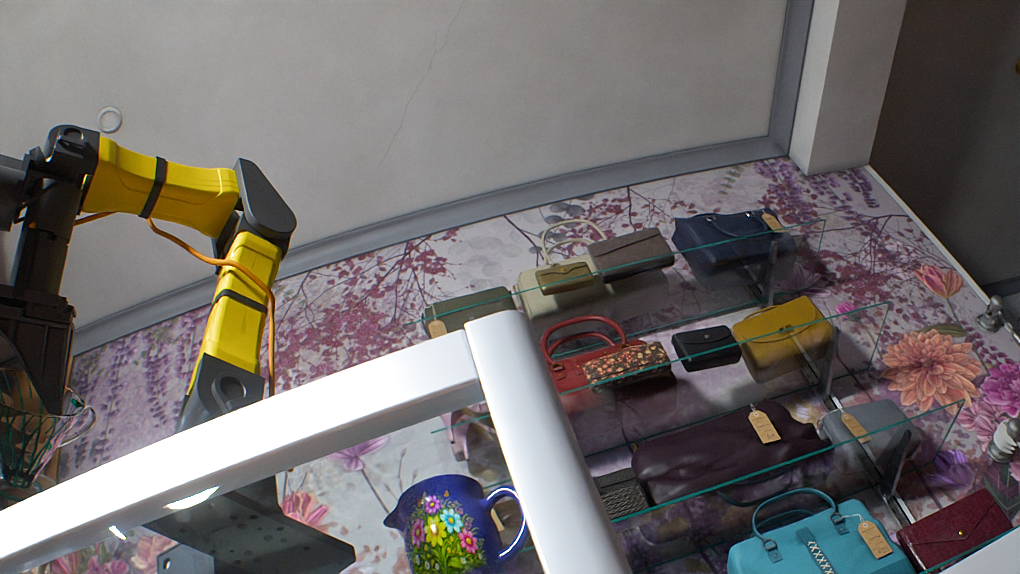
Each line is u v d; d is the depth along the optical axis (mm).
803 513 1826
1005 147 3534
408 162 2305
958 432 2163
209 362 526
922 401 2221
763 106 2776
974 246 4085
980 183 3676
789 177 2834
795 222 2667
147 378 1998
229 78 1757
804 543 1646
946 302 2492
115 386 1963
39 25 1252
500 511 1594
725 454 1770
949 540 1690
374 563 1747
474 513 723
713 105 2679
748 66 2602
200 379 508
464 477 751
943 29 2797
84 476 365
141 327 2111
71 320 494
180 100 1712
